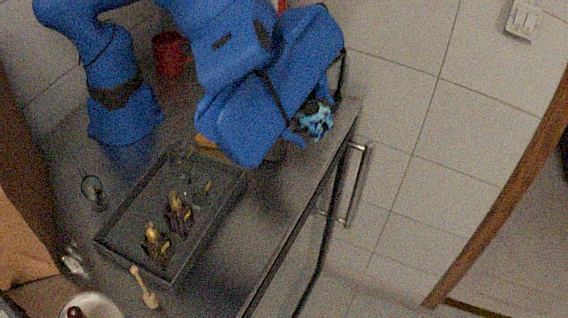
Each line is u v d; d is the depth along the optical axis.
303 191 0.711
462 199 1.038
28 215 0.458
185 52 1.039
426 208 1.122
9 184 0.419
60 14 0.525
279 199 0.695
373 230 1.292
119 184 0.689
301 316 1.430
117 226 0.618
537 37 0.665
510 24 0.653
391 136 1.013
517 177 0.897
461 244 1.153
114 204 0.655
